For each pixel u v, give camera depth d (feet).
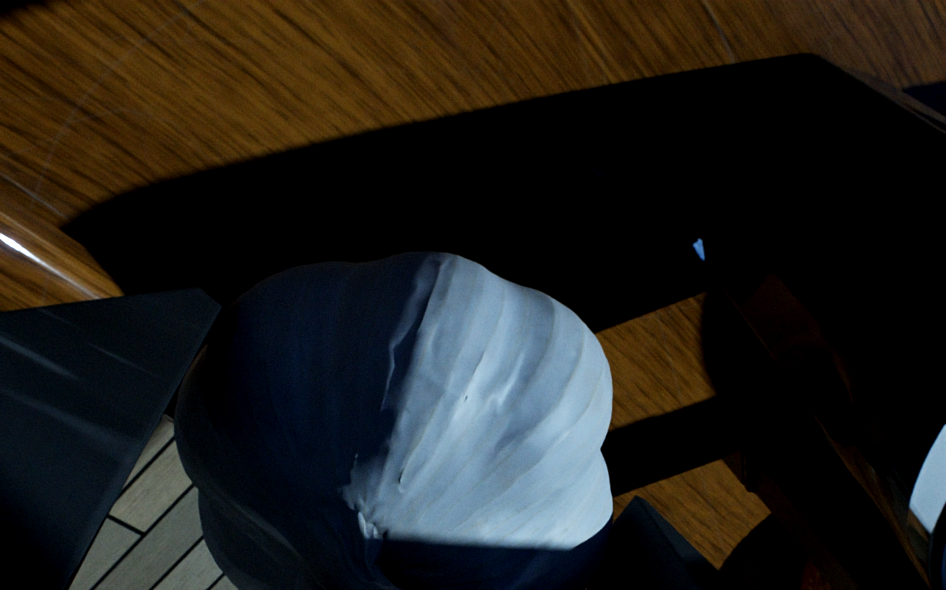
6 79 0.787
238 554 0.512
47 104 0.810
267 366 0.476
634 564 0.537
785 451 1.247
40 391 0.280
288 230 0.949
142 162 0.866
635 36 0.946
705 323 1.179
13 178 0.836
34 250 0.812
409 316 0.468
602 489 0.531
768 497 1.257
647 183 1.046
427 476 0.470
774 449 1.249
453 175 0.972
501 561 0.496
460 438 0.470
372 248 0.989
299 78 0.869
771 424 1.261
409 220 0.984
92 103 0.823
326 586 0.475
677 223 1.087
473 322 0.473
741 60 0.996
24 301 0.826
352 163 0.932
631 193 1.047
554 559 0.510
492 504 0.481
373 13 0.857
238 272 0.957
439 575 0.486
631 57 0.958
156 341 0.411
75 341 0.374
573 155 1.000
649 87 0.983
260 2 0.820
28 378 0.281
